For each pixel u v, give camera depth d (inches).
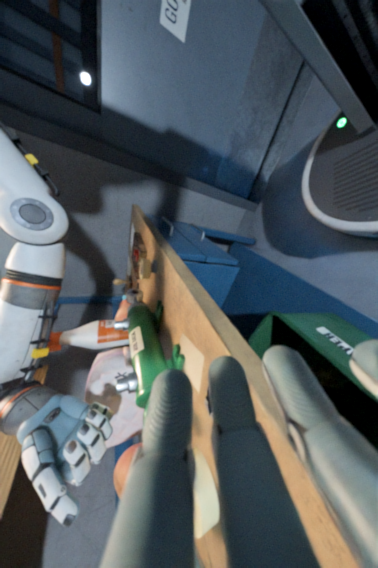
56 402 9.79
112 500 15.98
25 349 10.34
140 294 15.03
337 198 22.03
